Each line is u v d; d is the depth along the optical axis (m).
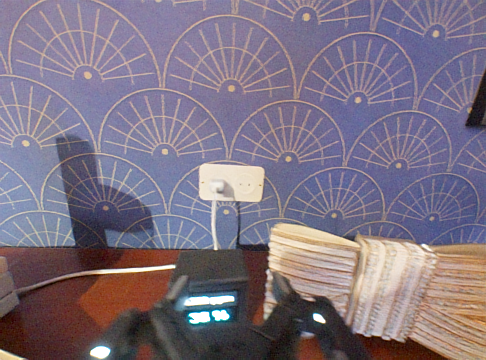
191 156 0.342
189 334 0.084
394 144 0.365
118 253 0.339
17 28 0.275
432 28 0.316
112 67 0.297
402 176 0.384
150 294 0.256
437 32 0.318
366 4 0.300
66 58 0.289
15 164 0.324
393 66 0.327
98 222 0.362
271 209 0.382
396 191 0.392
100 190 0.346
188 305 0.180
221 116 0.328
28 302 0.233
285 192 0.374
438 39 0.321
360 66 0.323
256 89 0.321
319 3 0.295
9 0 0.266
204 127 0.331
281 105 0.331
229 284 0.182
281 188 0.372
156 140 0.331
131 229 0.371
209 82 0.313
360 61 0.321
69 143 0.321
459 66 0.335
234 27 0.295
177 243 0.387
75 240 0.369
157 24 0.286
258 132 0.340
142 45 0.292
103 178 0.341
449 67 0.334
